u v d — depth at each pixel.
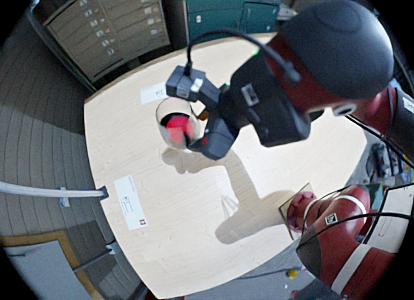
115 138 0.607
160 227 0.501
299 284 0.893
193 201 0.531
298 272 0.972
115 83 0.705
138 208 0.519
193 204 0.528
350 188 0.208
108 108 0.656
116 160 0.578
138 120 0.629
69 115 0.803
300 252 0.196
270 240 0.473
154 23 0.670
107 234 0.720
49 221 0.317
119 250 0.665
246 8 0.702
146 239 0.483
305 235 0.216
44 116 0.496
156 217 0.512
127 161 0.576
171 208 0.523
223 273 0.436
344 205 0.182
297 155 0.573
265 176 0.552
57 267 0.160
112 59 0.761
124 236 0.482
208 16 0.720
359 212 0.139
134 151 0.588
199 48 0.766
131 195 0.534
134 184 0.549
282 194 0.528
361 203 0.148
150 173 0.562
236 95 0.129
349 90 0.051
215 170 0.563
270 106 0.109
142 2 0.475
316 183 0.531
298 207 0.465
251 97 0.116
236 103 0.133
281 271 1.015
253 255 0.457
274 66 0.086
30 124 0.355
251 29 0.948
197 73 0.158
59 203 0.452
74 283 0.175
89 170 0.883
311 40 0.051
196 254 0.467
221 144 0.175
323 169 0.548
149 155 0.583
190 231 0.497
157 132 0.611
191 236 0.491
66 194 0.300
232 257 0.459
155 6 0.544
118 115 0.641
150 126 0.619
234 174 0.557
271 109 0.111
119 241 0.473
